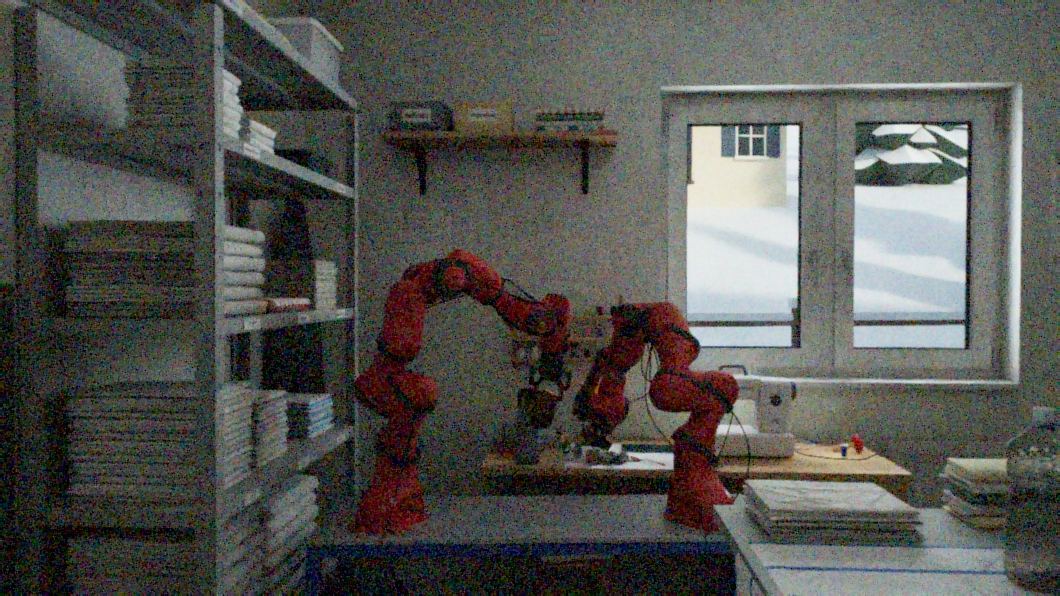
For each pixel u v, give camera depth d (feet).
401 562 10.444
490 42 10.279
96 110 5.908
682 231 10.534
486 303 7.570
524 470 8.374
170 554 5.210
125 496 5.262
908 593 3.720
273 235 9.362
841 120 10.397
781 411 8.958
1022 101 9.914
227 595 5.606
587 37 10.208
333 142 10.415
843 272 10.424
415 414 6.487
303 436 7.412
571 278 10.264
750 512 4.992
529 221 10.284
